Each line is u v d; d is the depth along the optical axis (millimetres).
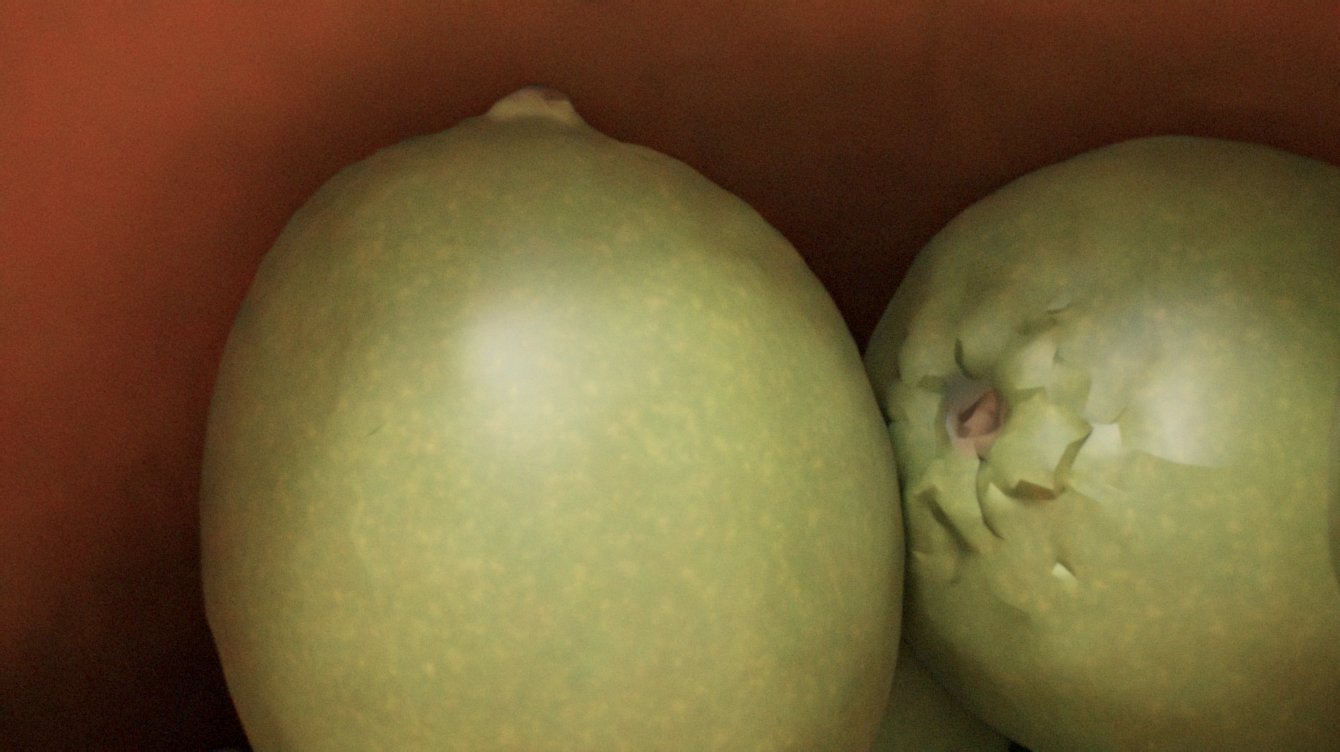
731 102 365
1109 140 374
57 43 306
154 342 352
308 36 328
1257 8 349
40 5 300
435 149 324
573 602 305
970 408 334
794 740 316
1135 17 354
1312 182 344
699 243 317
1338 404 306
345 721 314
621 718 308
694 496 308
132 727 403
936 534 336
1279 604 327
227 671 330
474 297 310
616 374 308
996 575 332
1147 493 326
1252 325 329
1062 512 327
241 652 323
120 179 327
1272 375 328
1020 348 329
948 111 371
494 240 313
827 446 318
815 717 317
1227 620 327
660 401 308
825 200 385
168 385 360
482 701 307
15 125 310
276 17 323
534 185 317
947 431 334
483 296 310
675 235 316
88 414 352
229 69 325
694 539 307
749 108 367
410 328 310
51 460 352
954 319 340
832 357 324
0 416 339
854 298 405
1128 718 334
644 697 308
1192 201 338
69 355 342
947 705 369
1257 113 365
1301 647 329
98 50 311
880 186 384
